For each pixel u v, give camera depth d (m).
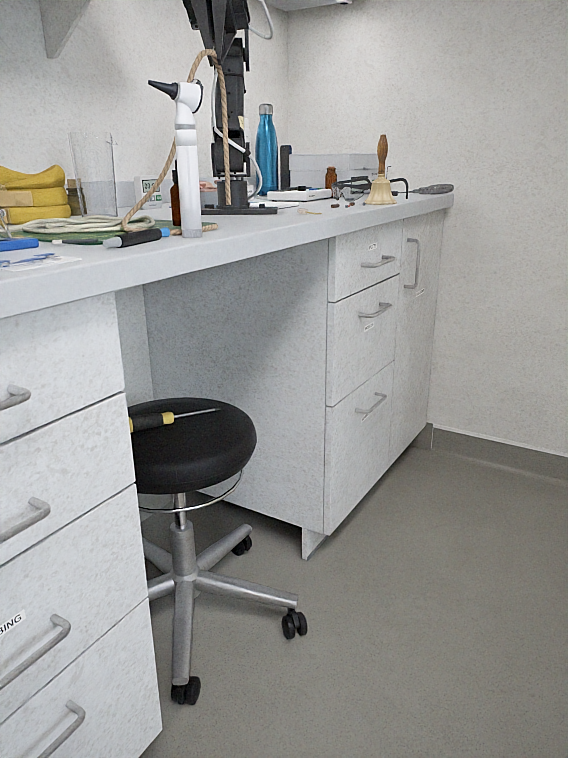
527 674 1.214
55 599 0.735
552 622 1.347
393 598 1.422
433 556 1.569
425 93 1.767
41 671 0.737
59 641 0.701
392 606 1.397
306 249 1.268
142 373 1.625
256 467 1.548
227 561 1.558
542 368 1.834
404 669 1.227
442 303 1.937
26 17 1.168
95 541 0.777
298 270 1.295
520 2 1.577
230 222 1.071
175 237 0.873
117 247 0.774
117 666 0.862
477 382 1.958
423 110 1.785
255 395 1.473
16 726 0.719
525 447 1.936
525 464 1.956
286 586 1.465
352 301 1.353
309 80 1.943
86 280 0.657
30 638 0.713
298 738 1.085
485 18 1.629
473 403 1.988
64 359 0.681
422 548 1.601
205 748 1.069
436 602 1.408
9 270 0.616
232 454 1.115
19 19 1.157
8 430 0.634
